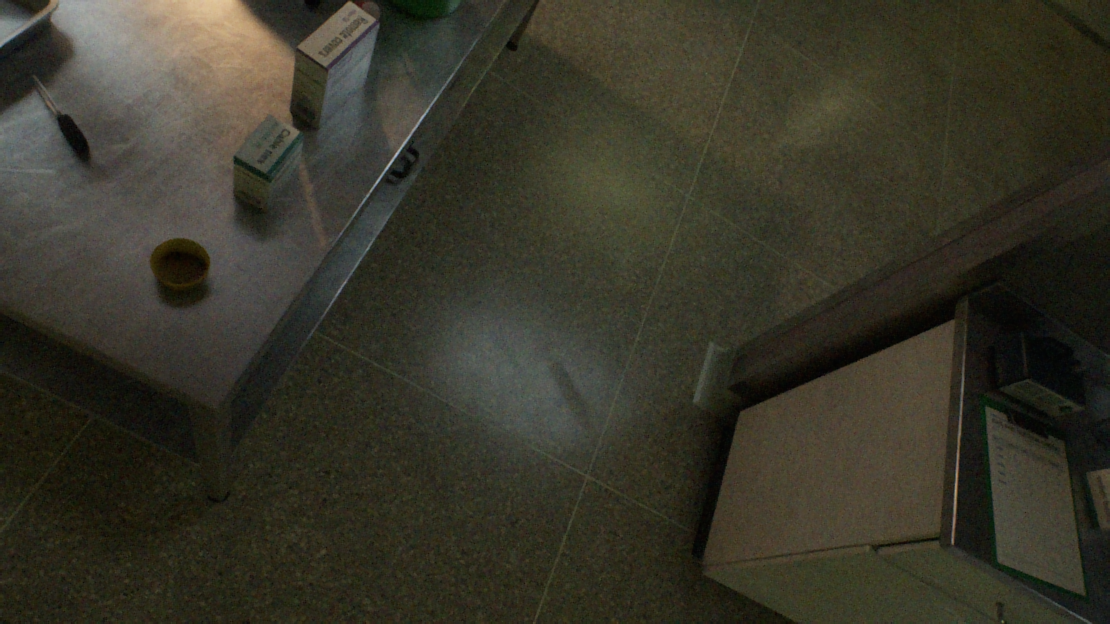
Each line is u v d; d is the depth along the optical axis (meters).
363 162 1.020
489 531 1.769
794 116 2.936
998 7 4.117
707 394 2.175
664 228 2.403
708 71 2.828
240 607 1.498
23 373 1.277
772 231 2.610
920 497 1.306
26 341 1.298
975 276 1.426
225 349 0.845
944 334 1.476
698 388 2.195
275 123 0.887
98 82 0.911
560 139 2.374
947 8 3.858
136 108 0.917
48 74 0.889
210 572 1.501
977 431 1.312
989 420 1.331
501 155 2.249
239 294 0.876
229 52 1.003
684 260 2.382
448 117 1.883
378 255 1.944
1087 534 1.321
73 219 0.834
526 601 1.738
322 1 1.103
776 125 2.865
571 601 1.782
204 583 1.490
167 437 1.328
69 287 0.804
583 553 1.843
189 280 0.857
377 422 1.765
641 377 2.129
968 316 1.436
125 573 1.443
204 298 0.858
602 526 1.893
